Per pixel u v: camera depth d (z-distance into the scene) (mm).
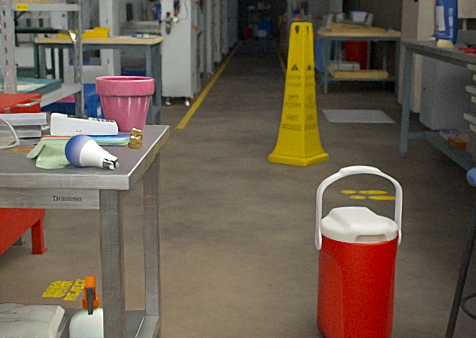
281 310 2531
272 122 6806
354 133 6224
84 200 1398
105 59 7784
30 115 1750
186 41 7818
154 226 1933
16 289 2703
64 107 4517
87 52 8019
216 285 2757
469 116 3397
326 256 2261
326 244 2251
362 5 12774
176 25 7789
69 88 3990
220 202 3952
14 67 3080
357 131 6330
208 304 2578
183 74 7888
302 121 4906
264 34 25077
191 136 6017
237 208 3834
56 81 3905
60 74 6243
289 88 4944
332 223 2272
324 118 7085
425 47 4349
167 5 7752
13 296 2637
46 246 3197
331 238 2232
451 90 5994
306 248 3195
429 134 5107
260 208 3837
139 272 2888
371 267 2204
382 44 10595
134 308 2539
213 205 3890
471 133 3481
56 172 1367
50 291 2683
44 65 5719
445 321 2451
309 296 2658
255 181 4445
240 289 2719
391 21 9885
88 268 2929
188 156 5191
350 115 7261
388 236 2212
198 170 4739
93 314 1532
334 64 9580
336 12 12716
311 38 4908
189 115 7216
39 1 3678
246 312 2512
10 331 1709
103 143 1654
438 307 2567
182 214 3714
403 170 4784
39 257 3054
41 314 1782
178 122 6764
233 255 3097
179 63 7866
